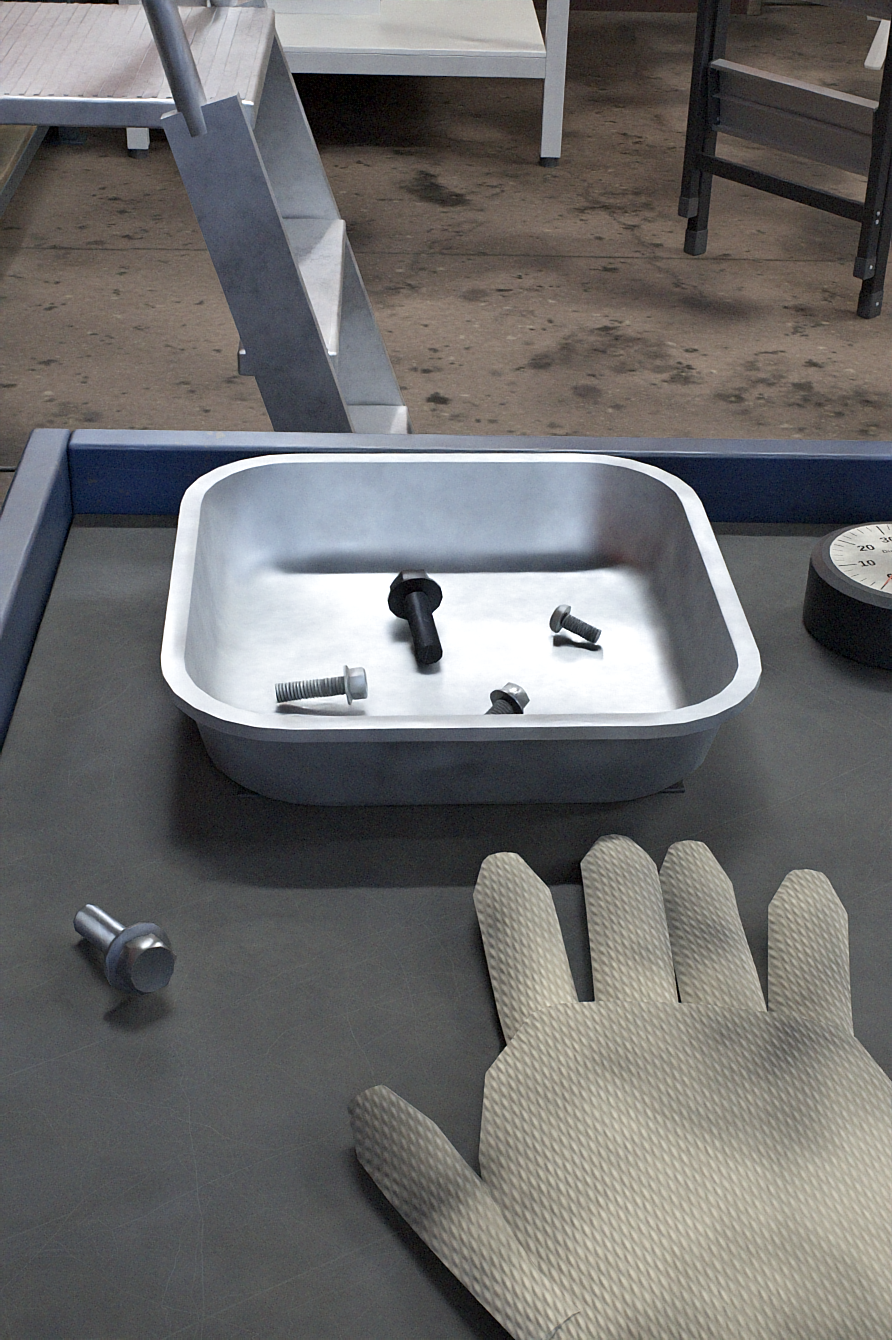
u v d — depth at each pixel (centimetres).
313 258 171.2
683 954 44.4
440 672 56.2
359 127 412.4
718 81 331.1
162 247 344.2
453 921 46.9
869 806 51.5
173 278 330.9
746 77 323.2
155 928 44.0
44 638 57.8
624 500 61.3
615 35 489.4
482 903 45.8
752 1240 36.5
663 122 422.2
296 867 48.5
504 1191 38.1
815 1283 35.6
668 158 399.2
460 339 310.7
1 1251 37.8
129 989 43.9
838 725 54.9
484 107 428.6
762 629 59.4
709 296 330.6
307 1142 40.5
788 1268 35.9
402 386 293.7
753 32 496.2
